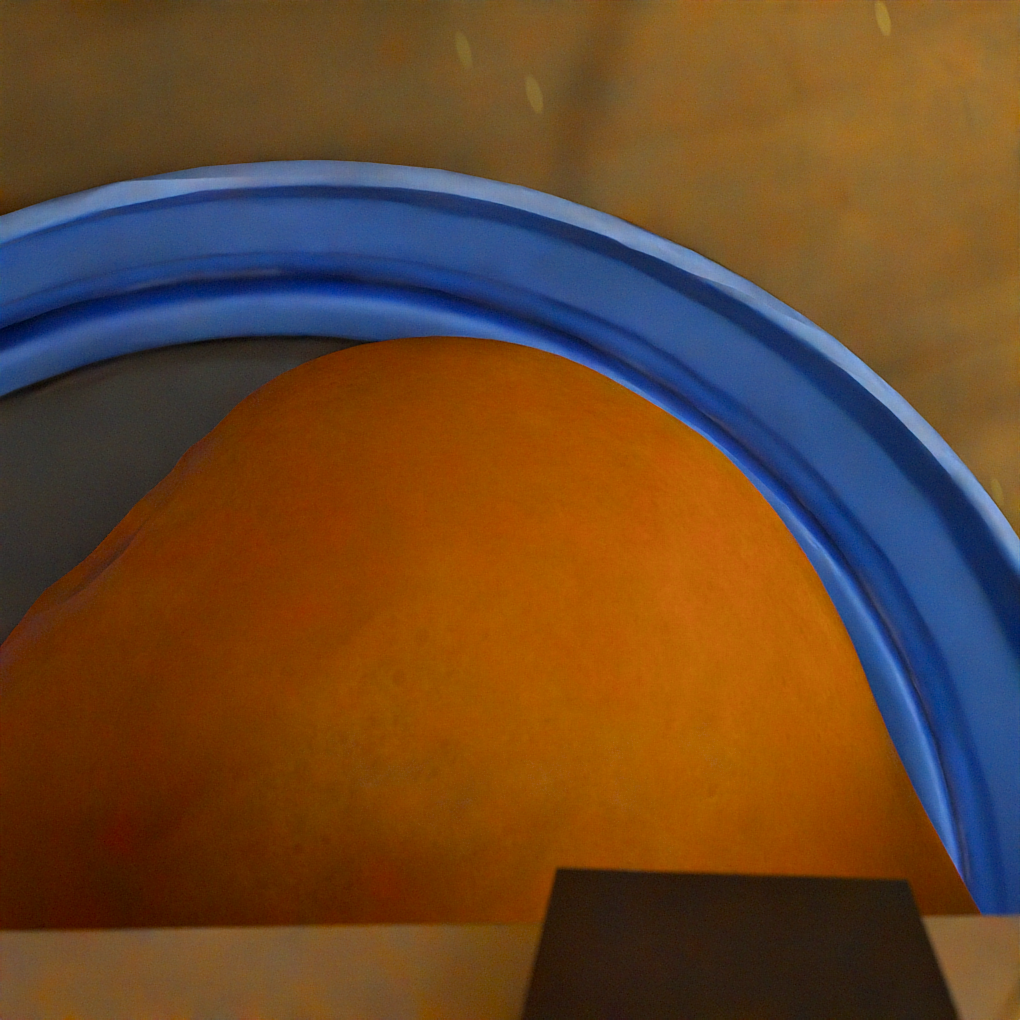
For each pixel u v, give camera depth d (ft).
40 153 0.637
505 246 0.618
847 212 0.735
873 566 0.693
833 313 0.734
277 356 0.652
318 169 0.550
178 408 0.640
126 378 0.636
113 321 0.601
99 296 0.609
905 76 0.743
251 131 0.660
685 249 0.588
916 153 0.745
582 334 0.662
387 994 0.180
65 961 0.189
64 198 0.528
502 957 0.189
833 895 0.198
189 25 0.652
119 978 0.184
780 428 0.664
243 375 0.648
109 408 0.633
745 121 0.721
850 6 0.734
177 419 0.640
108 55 0.644
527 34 0.692
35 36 0.636
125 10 0.645
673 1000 0.167
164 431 0.638
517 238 0.614
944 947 0.191
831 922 0.189
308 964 0.188
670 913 0.192
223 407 0.645
